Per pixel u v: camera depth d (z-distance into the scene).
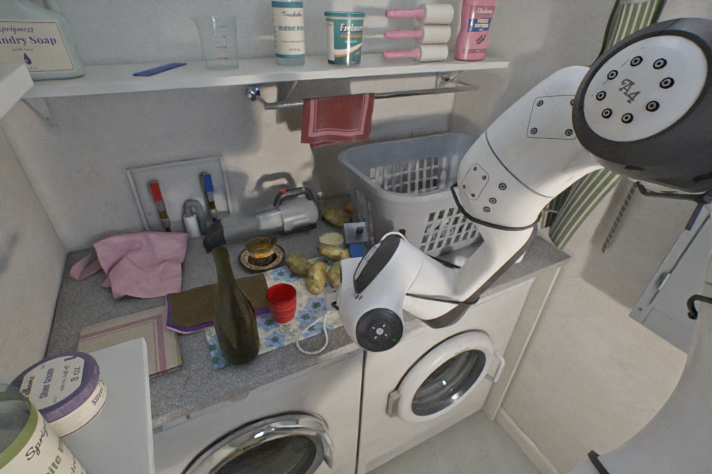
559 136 0.349
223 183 1.245
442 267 0.591
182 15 0.964
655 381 1.066
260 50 1.093
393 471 1.553
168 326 0.848
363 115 1.156
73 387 0.444
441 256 1.172
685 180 0.243
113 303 0.954
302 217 1.218
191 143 1.137
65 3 0.854
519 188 0.389
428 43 1.087
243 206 1.329
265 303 0.953
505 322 1.397
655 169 0.246
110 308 0.938
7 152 0.906
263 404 0.964
